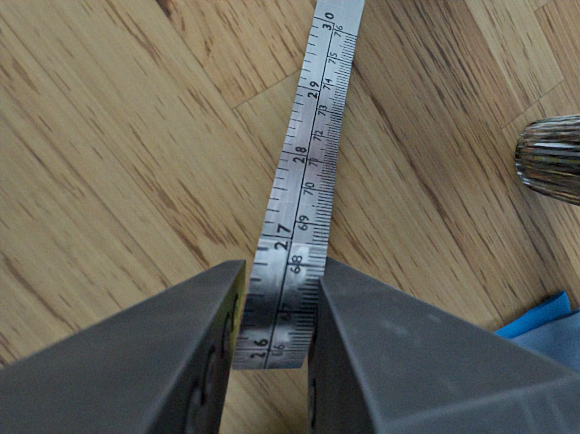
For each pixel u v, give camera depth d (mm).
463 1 147
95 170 103
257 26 119
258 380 119
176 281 110
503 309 154
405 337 50
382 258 134
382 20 134
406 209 138
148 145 108
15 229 97
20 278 98
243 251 117
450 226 145
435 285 143
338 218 128
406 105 138
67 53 101
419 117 140
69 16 101
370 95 133
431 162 142
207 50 113
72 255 101
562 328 154
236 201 116
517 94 157
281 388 121
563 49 166
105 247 104
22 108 98
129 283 106
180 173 111
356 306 64
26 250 98
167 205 109
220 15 115
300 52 124
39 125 99
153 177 108
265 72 120
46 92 99
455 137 146
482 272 150
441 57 143
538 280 161
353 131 130
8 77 97
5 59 97
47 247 100
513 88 156
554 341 153
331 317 61
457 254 146
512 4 156
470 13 148
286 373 122
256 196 119
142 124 107
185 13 111
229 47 116
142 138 107
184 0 111
